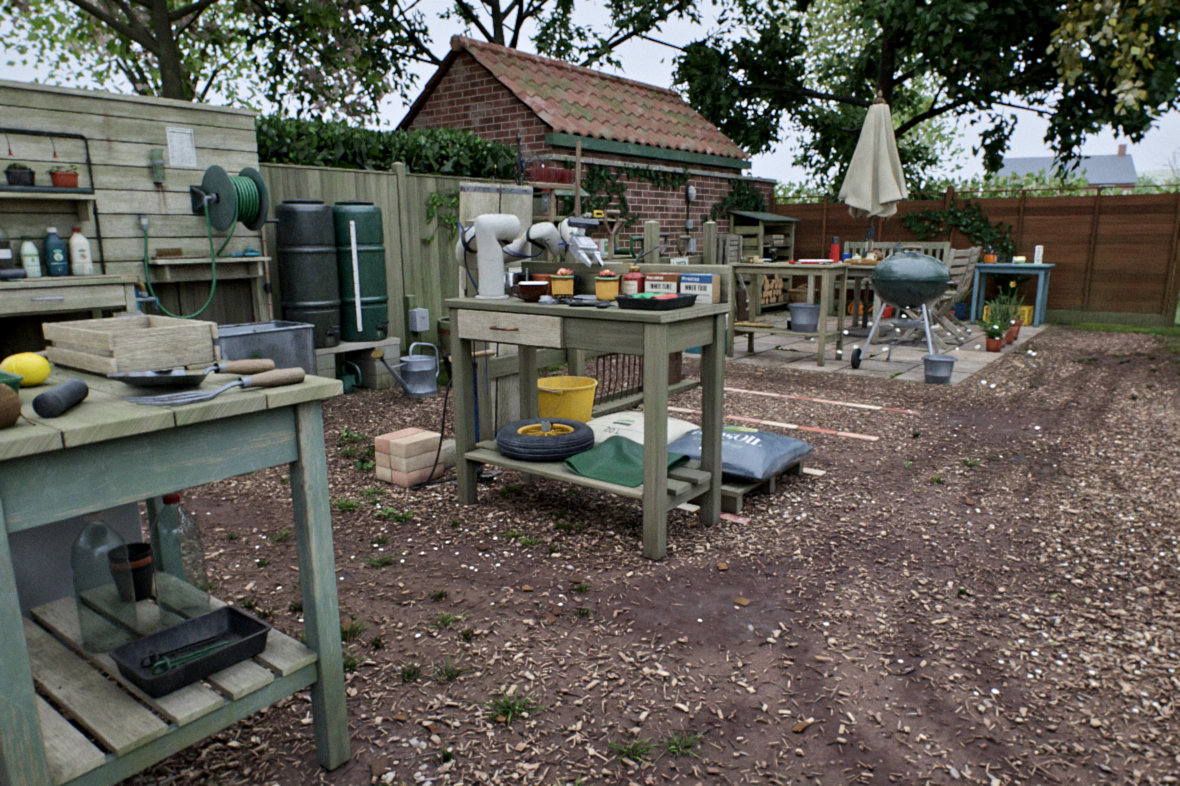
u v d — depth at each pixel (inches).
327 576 60.45
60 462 45.38
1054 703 71.31
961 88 417.24
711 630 85.29
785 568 100.77
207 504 125.92
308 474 58.01
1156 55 374.00
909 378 228.08
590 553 106.53
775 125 501.97
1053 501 125.72
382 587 96.19
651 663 79.08
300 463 57.73
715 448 112.48
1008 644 82.32
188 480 51.43
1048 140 429.24
